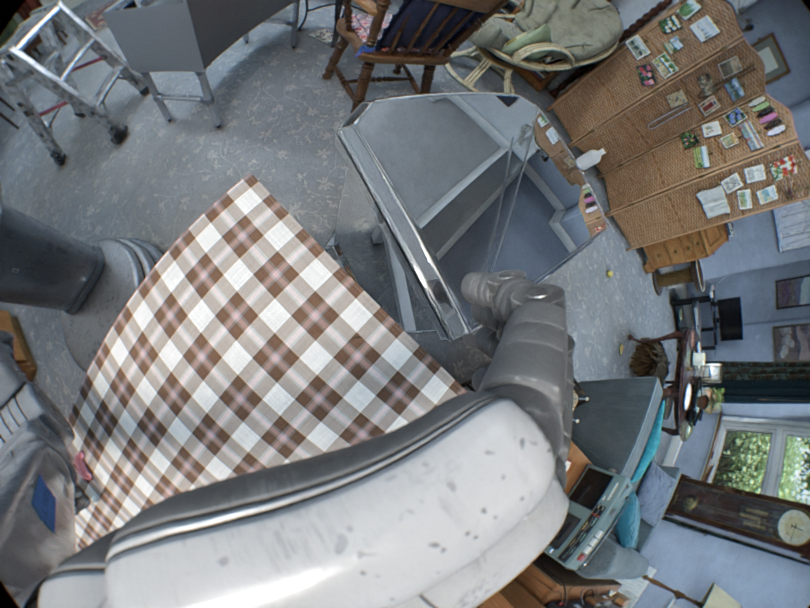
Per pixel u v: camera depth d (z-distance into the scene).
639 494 1.041
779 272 0.930
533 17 0.999
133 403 0.244
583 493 0.617
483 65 1.326
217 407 0.301
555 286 0.087
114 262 0.520
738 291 1.542
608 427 0.899
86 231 0.612
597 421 0.975
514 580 0.621
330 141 1.117
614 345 1.679
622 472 0.686
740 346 1.564
